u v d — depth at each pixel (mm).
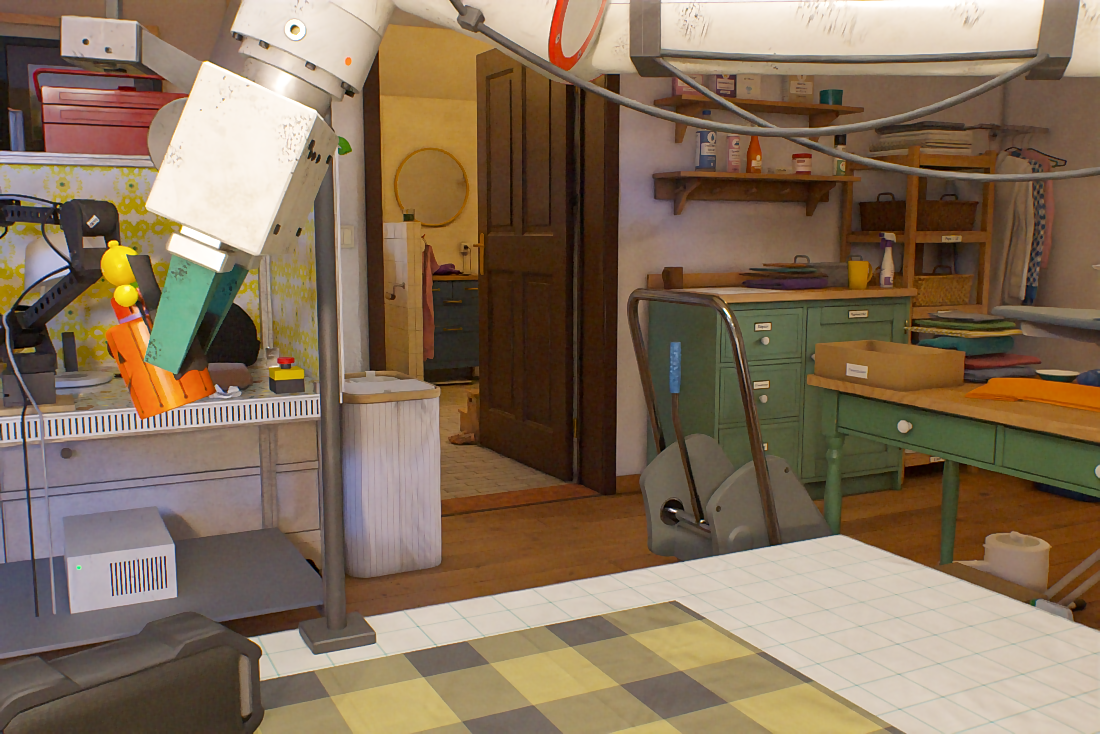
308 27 549
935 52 583
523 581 3249
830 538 1274
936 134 4381
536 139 4557
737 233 4463
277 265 2875
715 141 4185
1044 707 821
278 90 563
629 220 4210
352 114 3644
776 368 4008
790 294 3958
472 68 7328
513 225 4832
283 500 3199
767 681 866
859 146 4711
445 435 5580
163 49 566
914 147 4280
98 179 2755
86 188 2744
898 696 840
